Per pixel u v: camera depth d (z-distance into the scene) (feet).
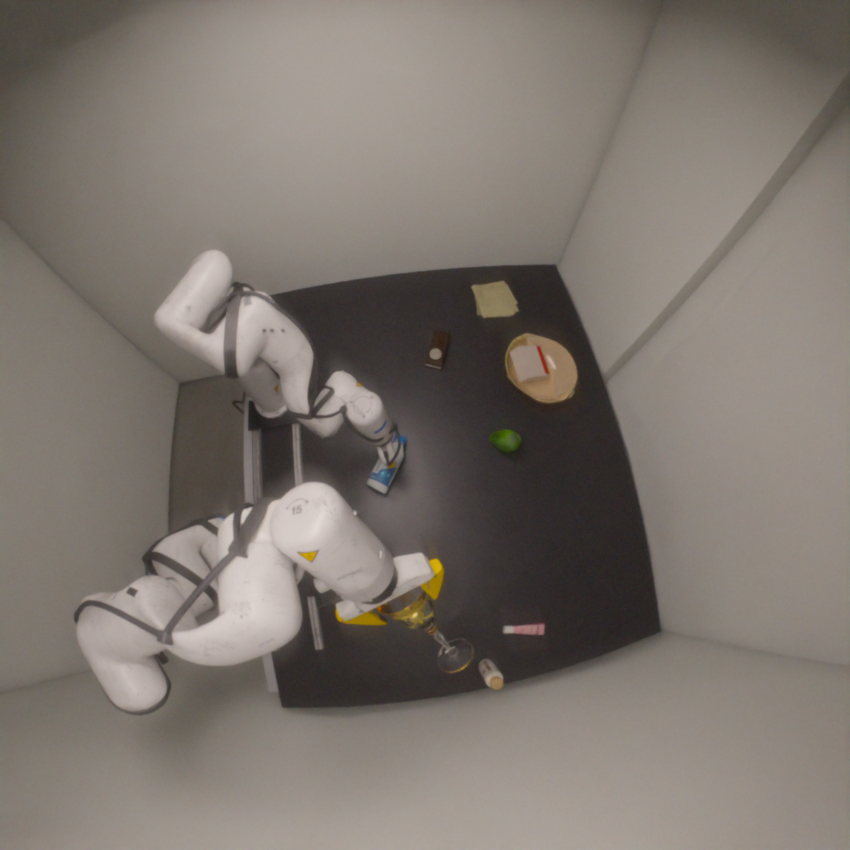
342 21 1.630
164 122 2.029
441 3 1.556
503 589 2.990
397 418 3.492
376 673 2.728
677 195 2.266
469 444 3.419
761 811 0.552
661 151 2.229
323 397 2.231
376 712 2.765
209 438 6.217
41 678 2.044
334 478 3.294
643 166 2.543
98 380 4.135
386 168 3.208
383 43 1.880
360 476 3.305
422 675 2.730
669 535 3.390
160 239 3.325
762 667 1.641
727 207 1.789
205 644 0.760
